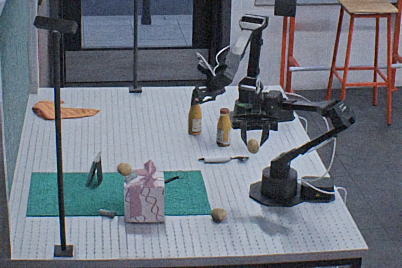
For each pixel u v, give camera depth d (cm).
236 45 350.0
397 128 546.0
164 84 614.9
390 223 428.4
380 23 603.9
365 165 494.1
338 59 607.4
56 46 245.7
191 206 296.8
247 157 333.7
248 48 596.6
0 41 281.3
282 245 273.1
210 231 281.3
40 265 261.6
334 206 298.6
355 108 578.1
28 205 293.1
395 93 605.7
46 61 581.3
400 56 599.5
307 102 294.2
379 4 541.4
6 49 299.4
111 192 305.0
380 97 598.0
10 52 312.8
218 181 316.3
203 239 276.2
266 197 302.8
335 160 500.5
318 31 599.6
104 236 276.2
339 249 270.5
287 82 600.8
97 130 357.8
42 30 575.1
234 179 318.1
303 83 609.1
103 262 263.1
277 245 273.1
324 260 271.8
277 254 268.1
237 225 285.4
